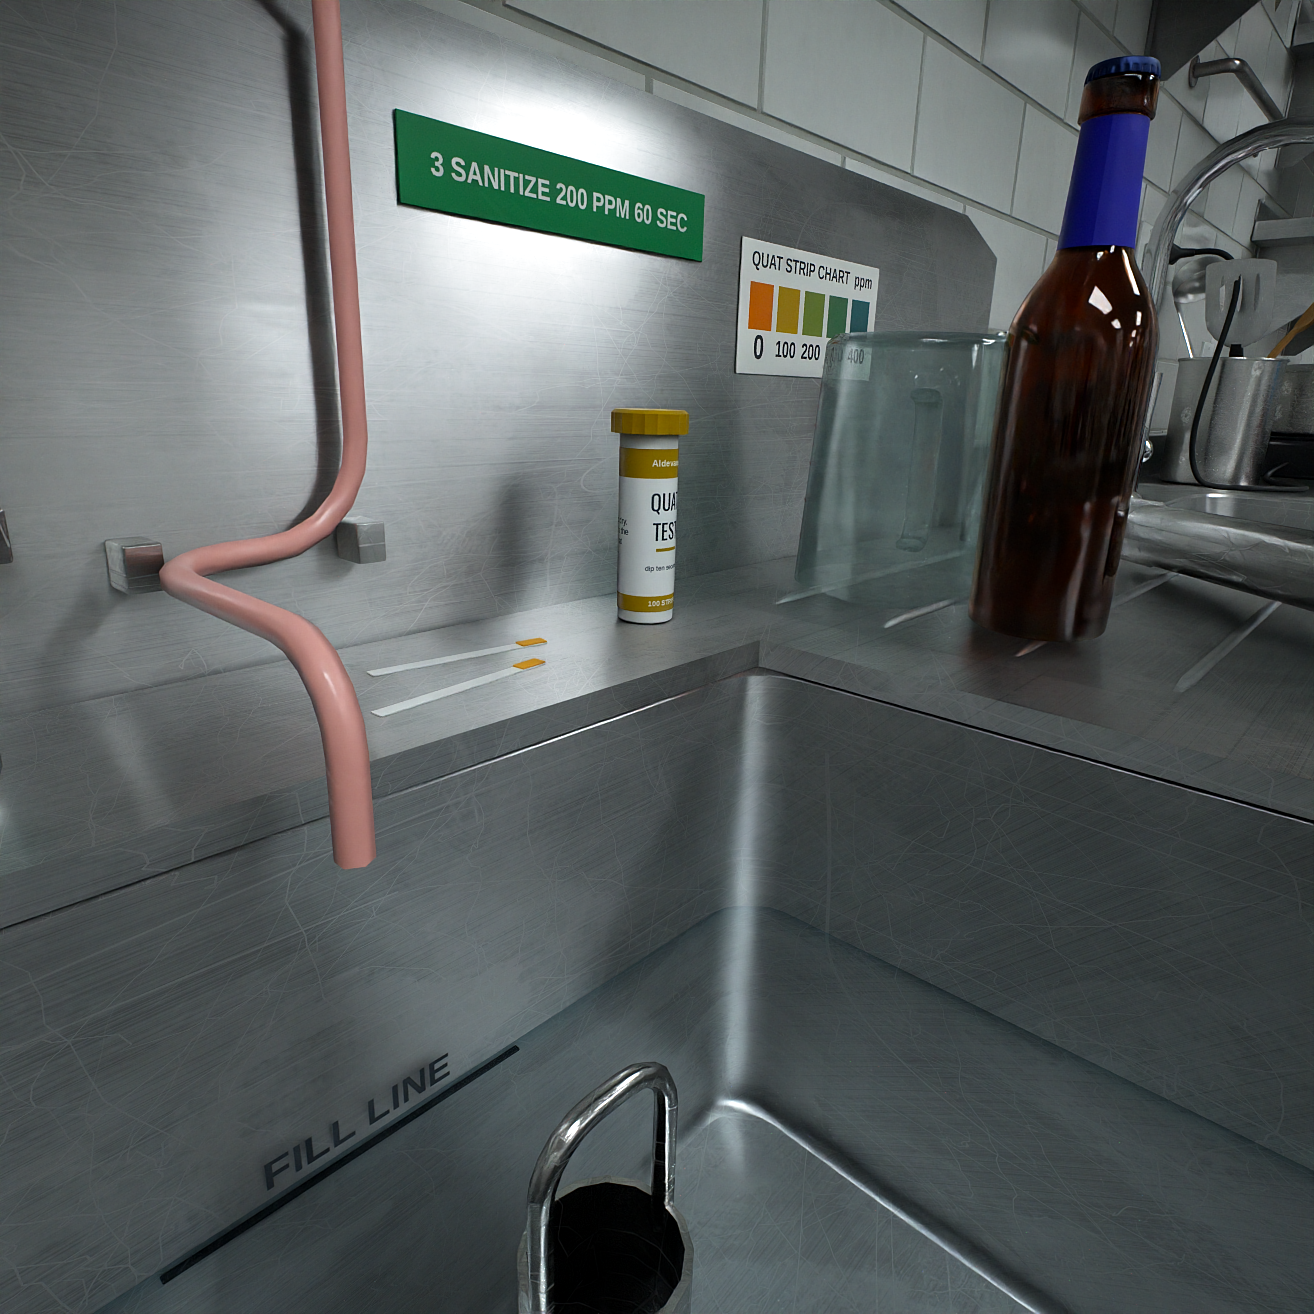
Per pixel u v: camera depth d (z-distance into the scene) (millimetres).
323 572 343
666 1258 207
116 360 277
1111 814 296
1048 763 308
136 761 244
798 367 544
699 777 371
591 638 378
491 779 285
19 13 242
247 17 283
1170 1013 295
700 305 469
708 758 373
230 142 287
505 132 361
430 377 359
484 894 293
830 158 612
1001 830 324
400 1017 277
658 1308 214
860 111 625
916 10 650
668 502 389
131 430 284
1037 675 346
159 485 293
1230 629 426
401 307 343
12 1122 199
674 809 362
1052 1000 322
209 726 270
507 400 390
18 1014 195
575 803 317
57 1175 209
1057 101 860
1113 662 366
